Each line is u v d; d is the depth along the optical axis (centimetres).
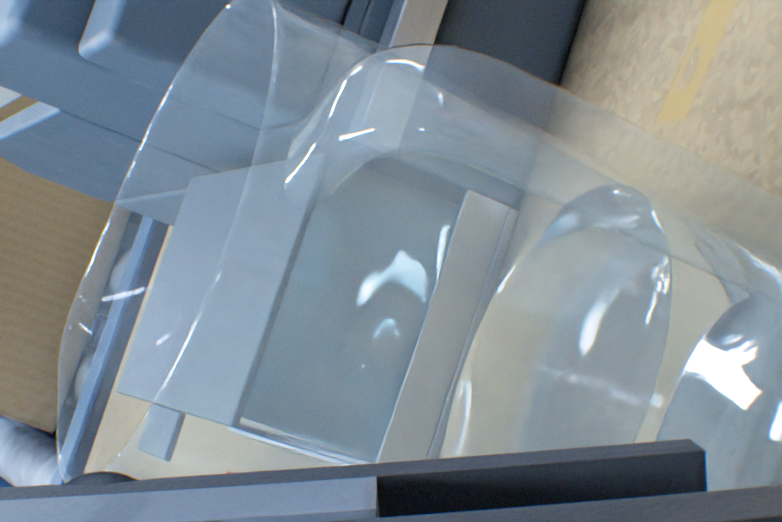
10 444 137.1
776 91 46.0
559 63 59.0
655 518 5.8
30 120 76.9
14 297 121.3
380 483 7.2
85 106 67.0
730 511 5.8
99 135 73.2
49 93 66.8
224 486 7.3
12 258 121.2
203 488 7.3
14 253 121.2
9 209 121.0
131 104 63.3
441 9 56.1
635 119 53.1
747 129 46.7
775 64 46.5
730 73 48.6
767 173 45.0
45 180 121.8
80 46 57.4
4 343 121.1
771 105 46.0
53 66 60.8
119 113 66.1
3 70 65.0
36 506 7.1
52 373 122.3
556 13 58.9
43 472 122.1
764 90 46.6
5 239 121.0
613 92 55.2
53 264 122.1
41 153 85.1
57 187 122.1
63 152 82.1
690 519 5.7
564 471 7.2
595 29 58.1
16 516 6.8
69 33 57.9
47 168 90.2
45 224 121.9
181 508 6.8
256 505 6.7
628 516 5.9
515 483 7.2
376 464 7.6
